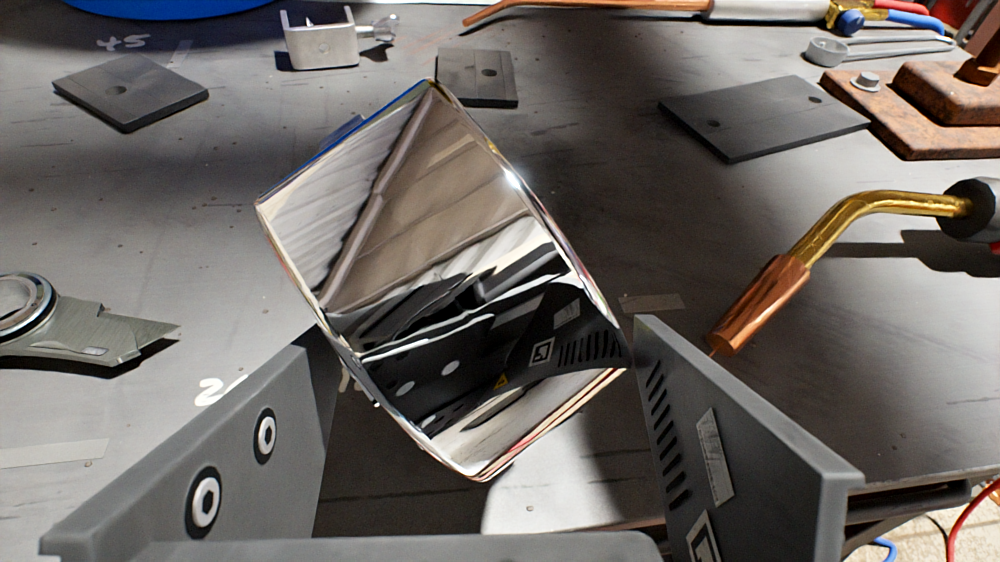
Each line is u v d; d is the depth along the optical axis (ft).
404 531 0.641
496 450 0.365
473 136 0.324
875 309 0.958
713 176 1.194
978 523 3.634
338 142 0.346
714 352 0.834
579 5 1.688
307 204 0.330
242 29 1.477
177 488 0.194
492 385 0.330
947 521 3.625
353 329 0.311
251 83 1.292
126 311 0.819
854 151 1.317
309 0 1.638
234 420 0.238
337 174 0.333
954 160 1.328
